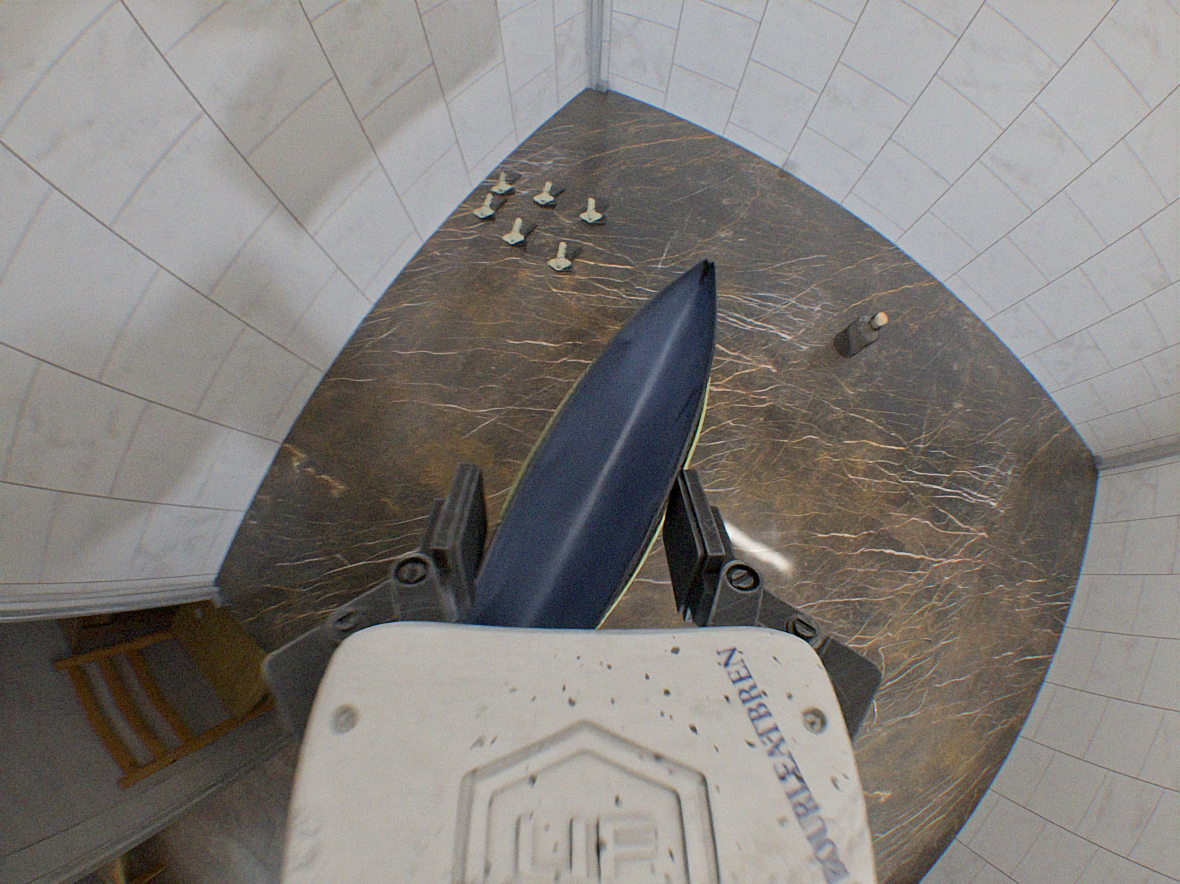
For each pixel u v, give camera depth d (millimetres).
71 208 126
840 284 577
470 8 331
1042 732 383
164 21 100
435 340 551
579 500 191
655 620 491
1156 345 272
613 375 176
